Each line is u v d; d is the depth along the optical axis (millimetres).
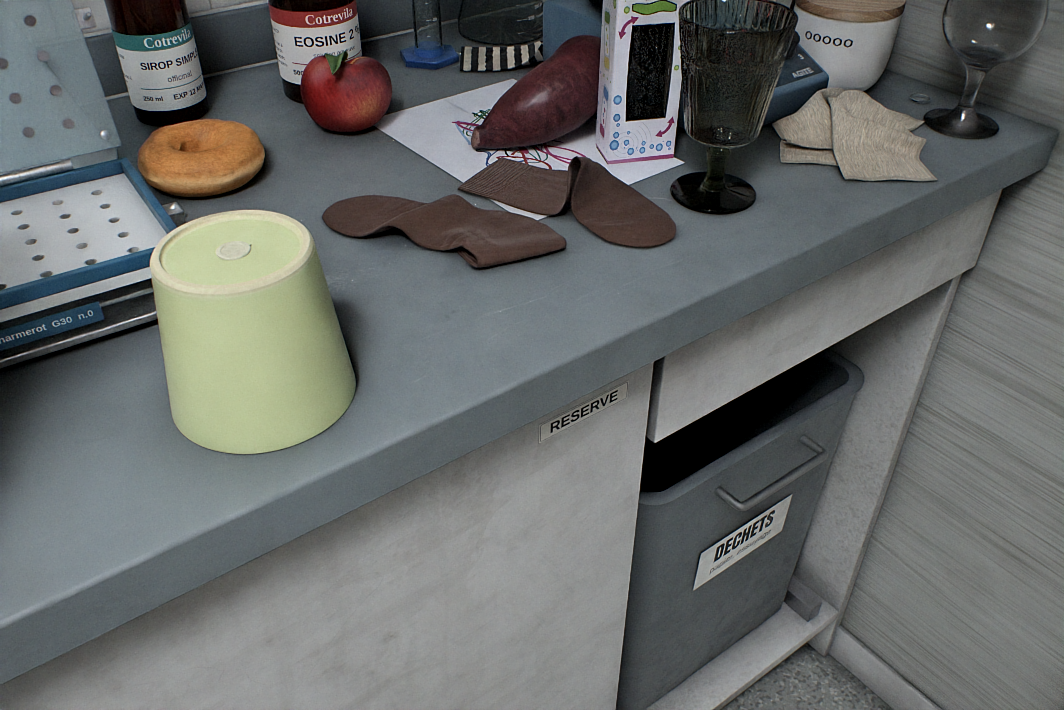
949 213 830
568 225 733
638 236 714
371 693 698
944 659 1279
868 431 1208
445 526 649
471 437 575
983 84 933
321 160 820
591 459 721
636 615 1073
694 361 741
